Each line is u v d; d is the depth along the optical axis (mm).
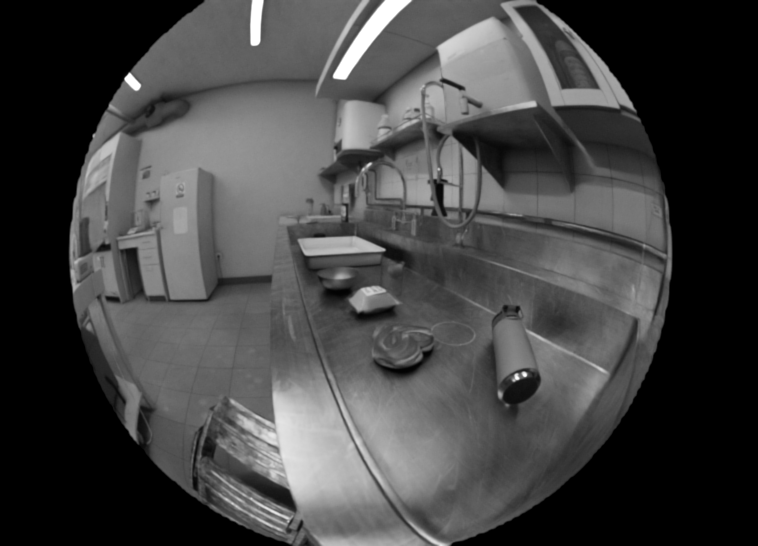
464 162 879
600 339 261
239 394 1013
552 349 387
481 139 609
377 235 1445
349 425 136
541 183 549
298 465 90
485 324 565
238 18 752
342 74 1162
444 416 278
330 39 1615
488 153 657
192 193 1890
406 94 1213
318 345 246
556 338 399
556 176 487
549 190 524
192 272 2047
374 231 1487
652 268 139
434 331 551
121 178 1337
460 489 128
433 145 1060
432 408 300
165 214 1776
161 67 730
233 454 392
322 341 502
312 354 227
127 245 1537
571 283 414
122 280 1545
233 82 2114
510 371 277
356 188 1118
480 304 681
